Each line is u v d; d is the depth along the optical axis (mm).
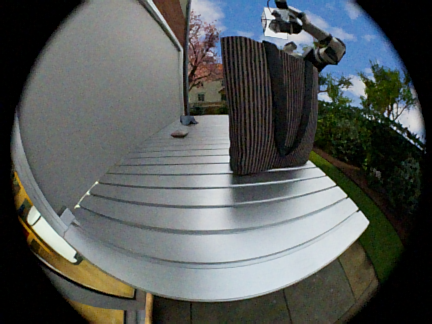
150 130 691
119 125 388
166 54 732
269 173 329
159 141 593
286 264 110
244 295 80
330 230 145
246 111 243
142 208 208
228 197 251
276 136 272
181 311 265
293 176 310
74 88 119
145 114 609
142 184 278
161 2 291
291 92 239
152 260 125
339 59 199
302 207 206
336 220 150
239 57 194
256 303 319
